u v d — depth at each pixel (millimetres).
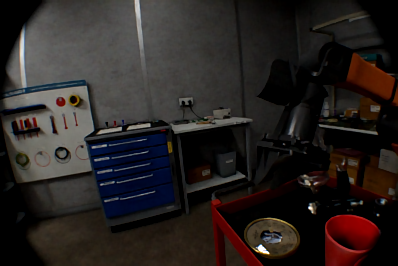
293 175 319
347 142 2296
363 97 1839
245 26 2406
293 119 302
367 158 2055
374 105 1700
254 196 562
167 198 1713
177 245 1443
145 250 1405
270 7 2503
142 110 2105
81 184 1977
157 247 1433
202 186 1970
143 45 2001
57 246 1427
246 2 2360
